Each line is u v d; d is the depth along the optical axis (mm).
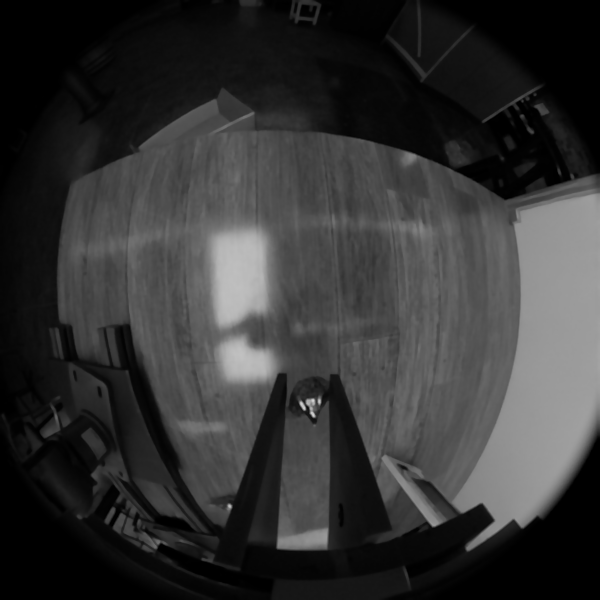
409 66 975
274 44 886
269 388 200
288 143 190
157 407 181
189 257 182
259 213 191
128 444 141
